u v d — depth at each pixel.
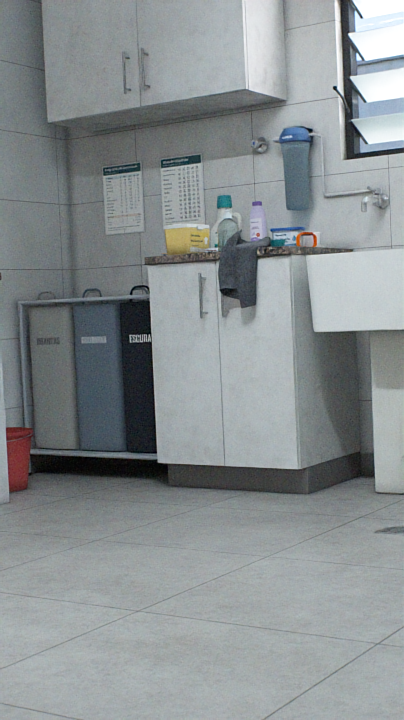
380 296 3.773
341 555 3.053
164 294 4.270
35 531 3.595
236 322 4.102
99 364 4.655
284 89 4.513
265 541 3.281
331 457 4.221
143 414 4.548
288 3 4.500
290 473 4.098
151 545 3.298
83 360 4.701
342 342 4.314
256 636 2.338
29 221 4.951
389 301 3.757
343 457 4.307
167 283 4.260
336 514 3.650
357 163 4.379
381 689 1.984
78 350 4.713
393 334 3.942
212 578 2.860
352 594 2.640
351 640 2.280
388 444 3.978
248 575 2.874
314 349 4.118
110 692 2.034
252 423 4.092
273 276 4.005
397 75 4.301
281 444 4.030
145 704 1.963
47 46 4.783
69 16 4.708
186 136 4.807
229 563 3.019
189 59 4.394
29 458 4.510
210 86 4.349
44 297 5.028
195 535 3.415
